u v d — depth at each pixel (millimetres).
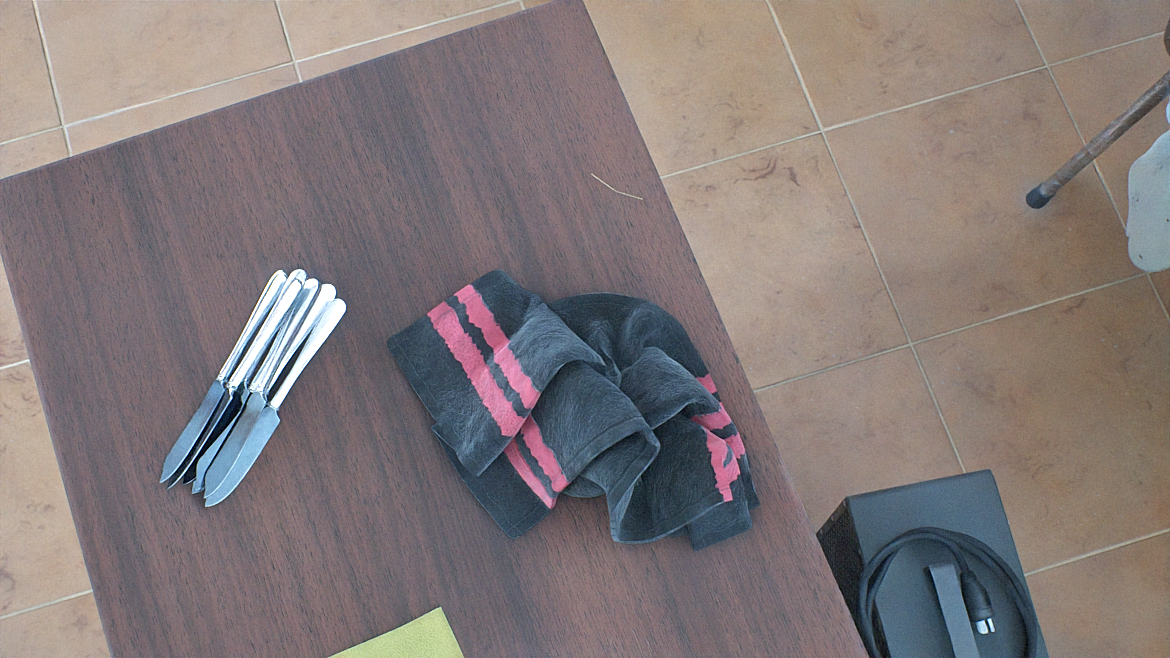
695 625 994
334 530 1020
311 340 1055
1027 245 1975
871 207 1998
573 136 1109
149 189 1104
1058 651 1809
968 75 2056
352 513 1023
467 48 1135
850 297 1958
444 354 1050
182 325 1069
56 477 1906
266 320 1054
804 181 2012
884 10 2091
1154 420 1897
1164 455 1882
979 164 2014
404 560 1012
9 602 1857
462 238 1086
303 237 1089
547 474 999
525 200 1094
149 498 1030
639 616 997
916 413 1907
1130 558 1842
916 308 1951
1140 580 1834
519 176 1100
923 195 2001
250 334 1057
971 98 2045
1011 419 1901
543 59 1130
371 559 1013
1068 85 2048
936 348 1933
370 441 1039
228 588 1009
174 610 1005
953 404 1909
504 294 1050
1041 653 1517
